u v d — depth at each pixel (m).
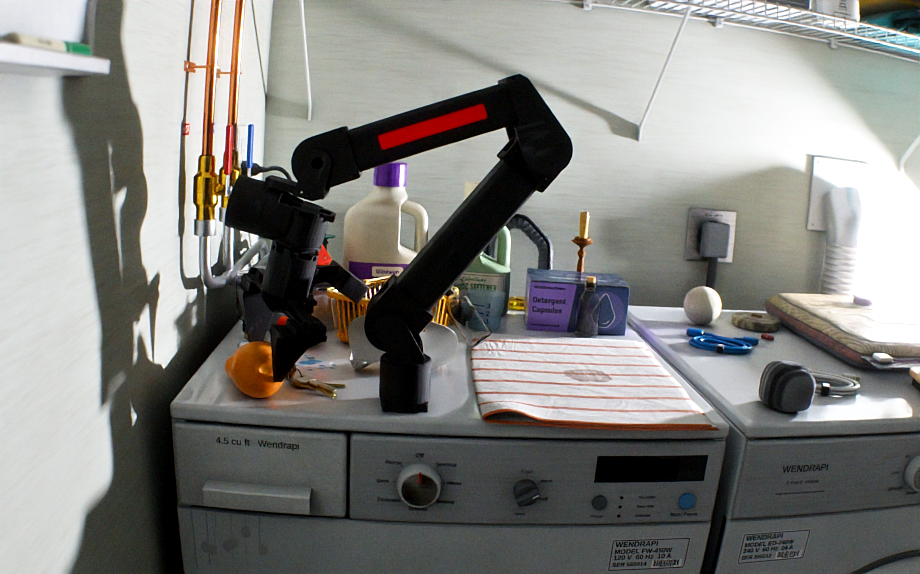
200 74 1.069
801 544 0.998
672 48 1.439
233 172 1.170
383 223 1.341
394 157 0.878
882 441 0.972
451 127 0.876
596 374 1.122
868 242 1.641
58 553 0.621
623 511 0.960
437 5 1.589
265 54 1.549
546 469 0.941
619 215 1.700
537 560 0.971
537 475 0.942
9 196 0.530
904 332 1.256
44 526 0.595
